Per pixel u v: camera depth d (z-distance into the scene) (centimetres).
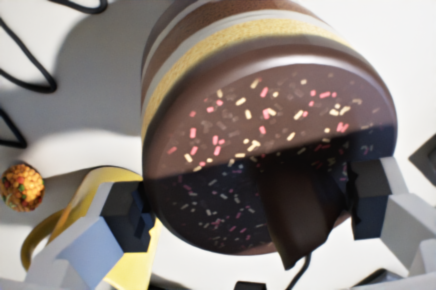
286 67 8.3
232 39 8.7
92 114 24.3
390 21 17.6
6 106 24.8
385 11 17.3
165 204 10.6
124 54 21.3
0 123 25.9
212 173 10.1
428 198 25.1
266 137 9.6
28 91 23.7
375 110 9.5
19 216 33.4
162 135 9.1
